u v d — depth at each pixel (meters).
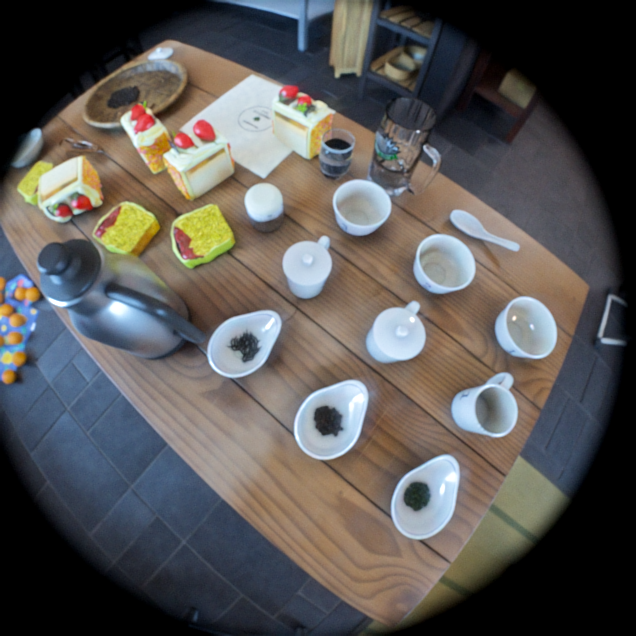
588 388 1.159
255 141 0.576
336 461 0.397
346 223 0.457
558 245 1.392
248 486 0.386
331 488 0.386
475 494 0.381
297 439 0.374
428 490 0.374
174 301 0.394
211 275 0.482
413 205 0.530
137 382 0.427
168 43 0.717
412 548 0.360
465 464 0.394
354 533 0.368
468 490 0.383
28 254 0.496
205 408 0.417
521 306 0.434
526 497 1.022
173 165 0.464
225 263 0.489
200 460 0.395
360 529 0.369
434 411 0.418
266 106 0.611
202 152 0.466
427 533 0.339
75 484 1.031
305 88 1.726
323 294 0.473
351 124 0.595
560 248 1.386
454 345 0.448
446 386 0.429
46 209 0.458
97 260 0.259
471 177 1.514
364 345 0.448
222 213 0.520
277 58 1.839
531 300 0.417
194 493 1.040
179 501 1.029
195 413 0.415
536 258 0.500
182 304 0.429
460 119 1.666
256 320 0.434
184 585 0.930
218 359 0.417
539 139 1.653
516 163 1.564
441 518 0.350
